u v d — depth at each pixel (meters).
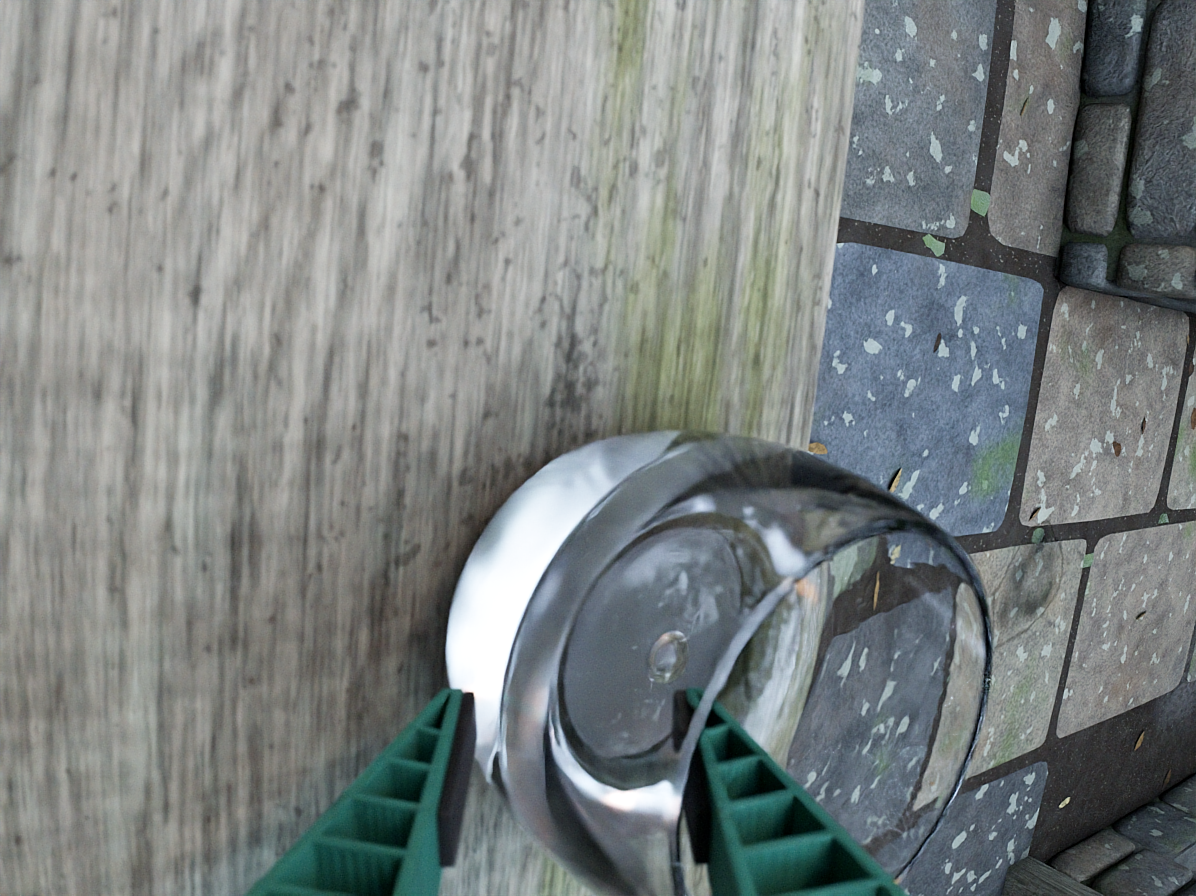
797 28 0.187
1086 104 1.359
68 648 0.131
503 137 0.155
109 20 0.118
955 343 1.294
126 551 0.134
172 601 0.139
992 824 1.658
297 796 0.157
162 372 0.132
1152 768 2.086
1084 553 1.648
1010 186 1.301
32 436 0.123
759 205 0.191
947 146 1.204
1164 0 1.251
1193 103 1.222
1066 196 1.391
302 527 0.149
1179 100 1.237
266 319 0.139
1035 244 1.365
